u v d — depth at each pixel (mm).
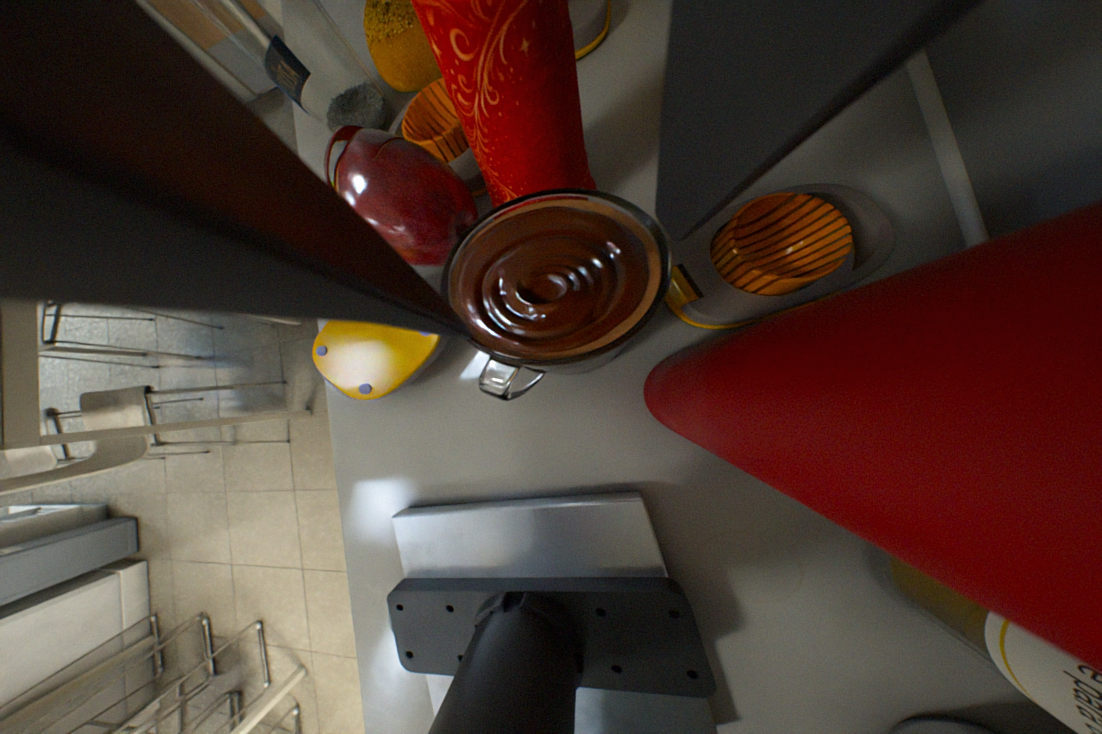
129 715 1304
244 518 1416
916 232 124
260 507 1392
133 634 1498
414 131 167
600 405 155
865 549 124
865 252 121
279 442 1318
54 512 1537
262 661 1324
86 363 1817
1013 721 111
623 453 151
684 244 134
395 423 187
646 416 149
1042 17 94
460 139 159
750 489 136
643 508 135
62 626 1323
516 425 166
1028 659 77
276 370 1403
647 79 156
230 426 1468
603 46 163
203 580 1470
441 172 118
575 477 157
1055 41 93
